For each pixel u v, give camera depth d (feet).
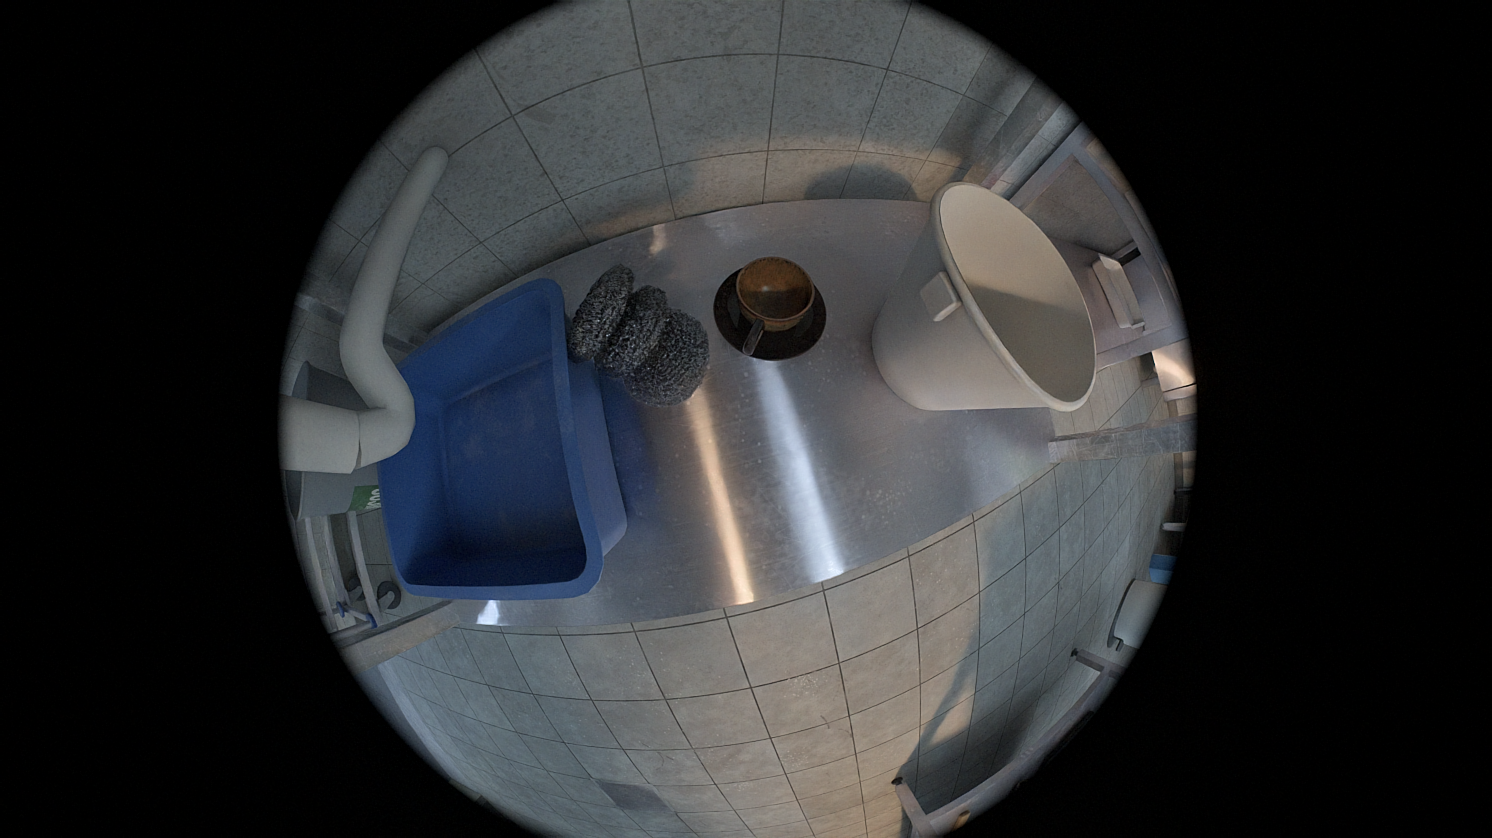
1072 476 1.773
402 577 0.595
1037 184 0.914
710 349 1.126
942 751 1.362
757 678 1.577
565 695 1.502
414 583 0.609
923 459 1.074
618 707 1.508
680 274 1.173
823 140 0.951
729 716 1.519
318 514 0.502
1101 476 1.769
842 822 1.192
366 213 0.360
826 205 1.248
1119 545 1.628
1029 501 1.746
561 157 0.742
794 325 1.018
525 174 0.736
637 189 1.058
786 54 0.508
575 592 0.626
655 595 0.995
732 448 1.075
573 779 1.293
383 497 0.636
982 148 0.853
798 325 1.127
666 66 0.507
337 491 0.635
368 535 1.588
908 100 0.669
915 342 0.765
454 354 0.825
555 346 0.715
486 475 1.037
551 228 1.081
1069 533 1.691
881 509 1.047
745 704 1.539
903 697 1.522
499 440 1.059
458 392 1.065
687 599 0.995
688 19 0.333
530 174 0.748
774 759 1.436
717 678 1.575
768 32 0.412
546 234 1.102
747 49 0.482
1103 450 0.712
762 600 1.665
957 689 1.505
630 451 1.069
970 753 1.310
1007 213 0.571
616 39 0.348
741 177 1.139
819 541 1.030
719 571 1.012
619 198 1.074
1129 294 1.479
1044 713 1.294
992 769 1.177
